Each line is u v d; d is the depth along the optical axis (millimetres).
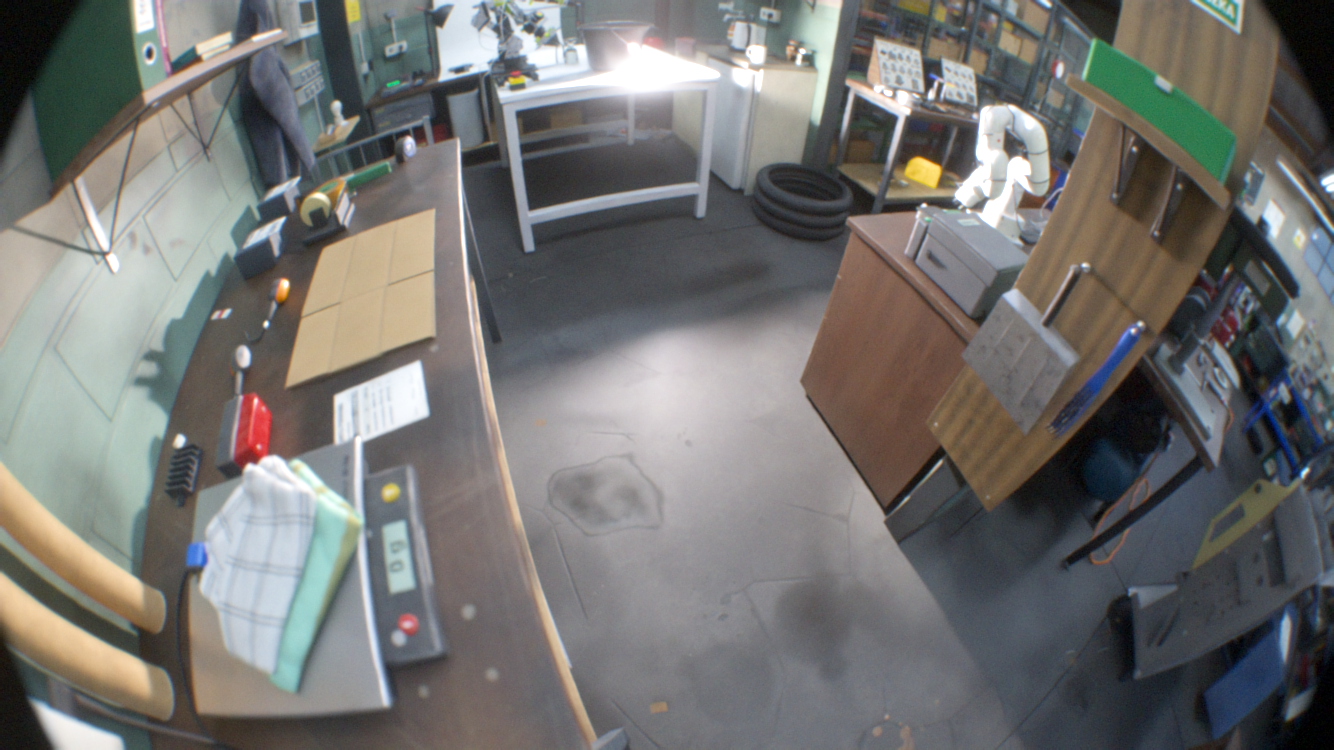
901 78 2102
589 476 1481
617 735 743
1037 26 1992
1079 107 2799
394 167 1068
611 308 1991
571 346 1840
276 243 777
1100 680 916
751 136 2428
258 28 594
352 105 2125
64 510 166
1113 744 717
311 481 394
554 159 3033
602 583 1262
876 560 1319
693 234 2394
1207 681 665
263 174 943
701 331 1921
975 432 939
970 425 950
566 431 1587
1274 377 1675
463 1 2347
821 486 1487
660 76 1759
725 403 1691
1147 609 900
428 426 534
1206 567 653
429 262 740
